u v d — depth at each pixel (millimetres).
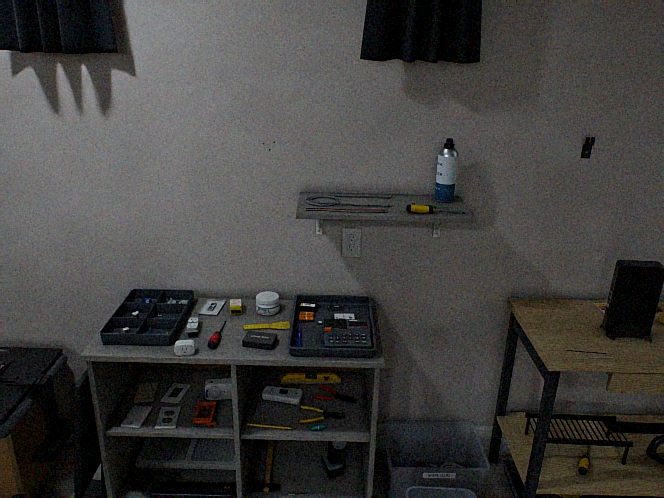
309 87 1892
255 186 2018
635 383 1759
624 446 2024
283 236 2086
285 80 1884
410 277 2143
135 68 1874
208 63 1866
